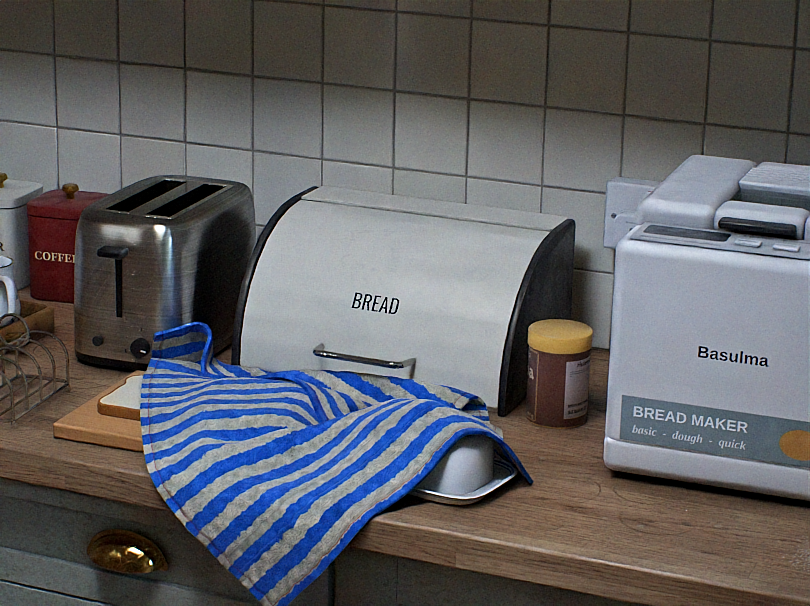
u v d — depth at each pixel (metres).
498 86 2.526
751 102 2.404
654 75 2.443
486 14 2.506
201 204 2.480
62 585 2.281
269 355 2.435
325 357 2.365
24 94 2.807
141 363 2.430
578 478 2.156
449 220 2.473
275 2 2.616
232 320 2.537
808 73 2.368
